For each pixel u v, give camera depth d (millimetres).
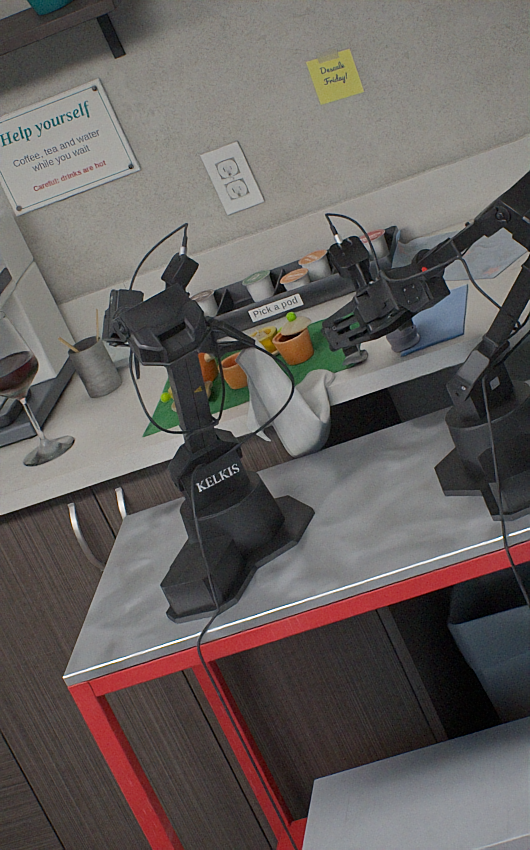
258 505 3131
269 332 3560
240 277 3859
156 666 3026
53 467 3521
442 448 3202
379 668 3572
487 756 3388
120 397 3685
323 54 3691
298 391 3317
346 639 3558
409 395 3935
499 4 3611
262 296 3784
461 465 3101
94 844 3807
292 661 3590
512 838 3171
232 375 3467
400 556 2950
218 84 3740
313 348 3508
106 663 3033
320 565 3027
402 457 3232
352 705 3610
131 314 2914
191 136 3787
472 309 3377
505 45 3639
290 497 3247
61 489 3484
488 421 2884
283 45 3694
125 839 3793
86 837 3803
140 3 3699
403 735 3620
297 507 3205
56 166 3839
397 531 3021
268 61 3710
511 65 3652
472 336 3280
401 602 3598
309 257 3764
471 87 3678
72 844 3814
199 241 3867
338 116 3733
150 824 3135
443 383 3915
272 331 3537
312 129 3749
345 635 3555
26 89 3794
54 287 3946
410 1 3631
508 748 3383
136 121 3790
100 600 3225
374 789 3437
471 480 3045
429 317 3416
